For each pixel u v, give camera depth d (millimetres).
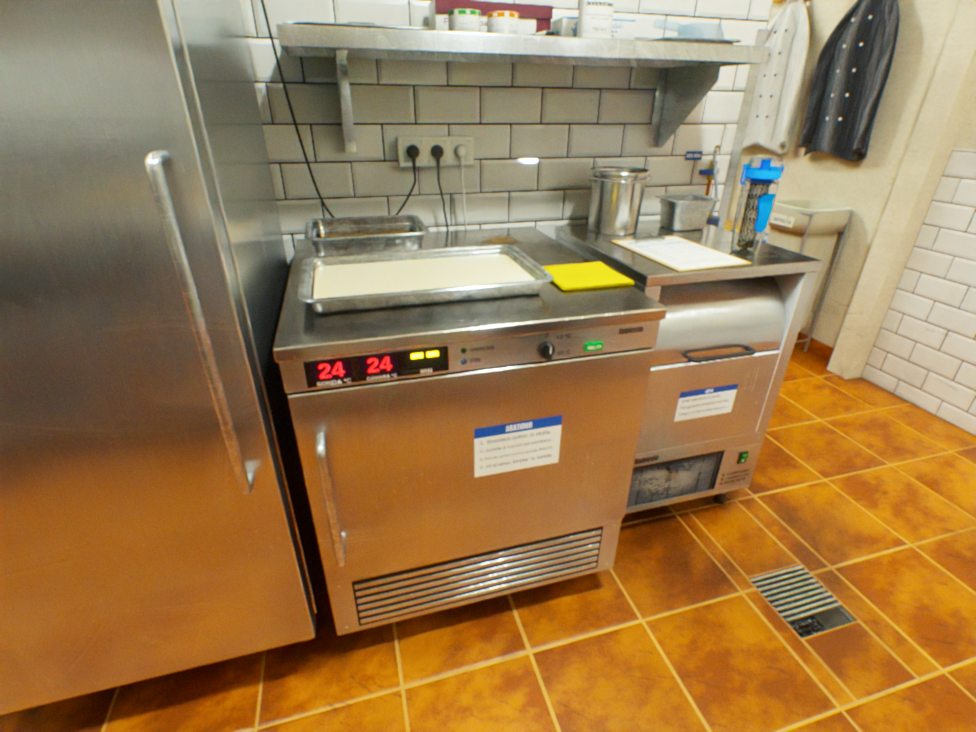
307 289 1009
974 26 1936
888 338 2483
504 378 1010
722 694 1213
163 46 621
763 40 1687
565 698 1203
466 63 1475
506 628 1362
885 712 1181
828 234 2581
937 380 2294
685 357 1378
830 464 1999
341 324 936
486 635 1344
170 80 638
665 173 1808
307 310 998
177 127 661
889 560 1577
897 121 2331
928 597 1459
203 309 773
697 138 1782
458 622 1377
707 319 1373
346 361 896
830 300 2767
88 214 677
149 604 993
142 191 682
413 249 1355
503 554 1259
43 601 924
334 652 1298
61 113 623
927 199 2221
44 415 778
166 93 642
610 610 1413
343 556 1037
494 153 1612
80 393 778
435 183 1603
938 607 1430
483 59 1479
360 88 1430
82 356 755
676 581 1501
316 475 990
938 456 2051
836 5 2538
